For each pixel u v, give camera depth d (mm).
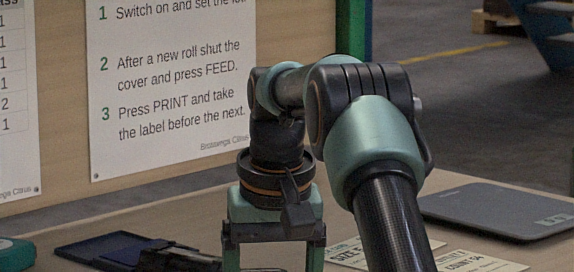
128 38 1883
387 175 880
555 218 1820
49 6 1787
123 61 1883
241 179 1270
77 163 1858
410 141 899
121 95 1890
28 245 1682
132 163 1921
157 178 1961
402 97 921
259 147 1247
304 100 991
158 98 1937
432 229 1842
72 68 1828
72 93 1835
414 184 891
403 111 920
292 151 1247
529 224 1797
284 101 1150
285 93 1127
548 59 7967
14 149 1779
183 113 1973
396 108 916
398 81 925
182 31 1949
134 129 1915
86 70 1845
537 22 7836
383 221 855
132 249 1713
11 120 1769
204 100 1997
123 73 1886
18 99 1772
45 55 1795
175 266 1606
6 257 1644
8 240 1690
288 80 1112
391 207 861
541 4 7752
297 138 1246
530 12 7774
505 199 1912
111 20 1858
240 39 2028
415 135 941
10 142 1773
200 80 1986
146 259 1621
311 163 1276
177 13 1937
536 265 1693
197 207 1947
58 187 1842
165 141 1958
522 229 1776
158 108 1939
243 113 2055
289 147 1245
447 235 1816
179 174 1989
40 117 1804
